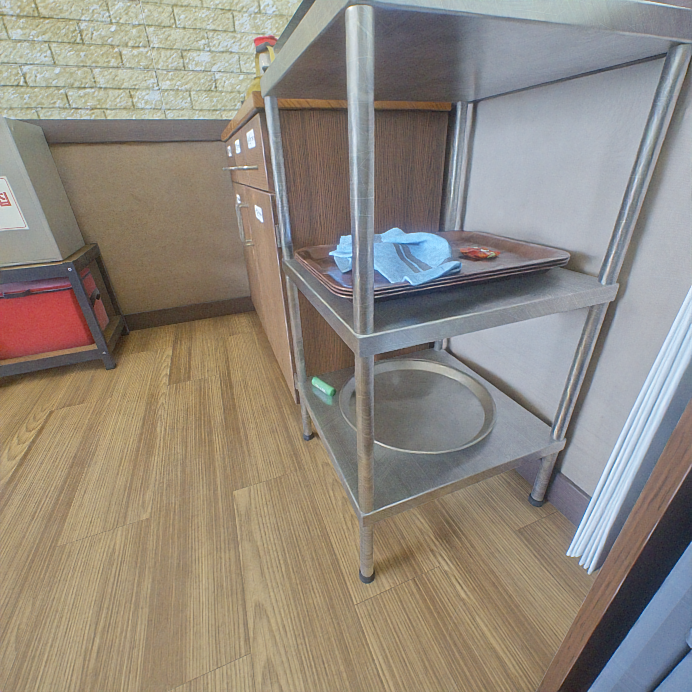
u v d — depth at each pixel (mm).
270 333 1324
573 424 718
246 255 1632
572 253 647
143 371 1398
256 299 1597
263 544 739
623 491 327
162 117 1458
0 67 1237
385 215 895
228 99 1513
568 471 752
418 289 498
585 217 612
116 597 656
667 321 528
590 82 562
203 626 610
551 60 466
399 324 444
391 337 433
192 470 928
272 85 558
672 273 510
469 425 752
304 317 934
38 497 867
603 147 563
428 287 503
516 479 865
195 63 1424
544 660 552
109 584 677
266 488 868
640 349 571
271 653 572
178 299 1786
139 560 717
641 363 574
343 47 383
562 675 401
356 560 702
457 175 833
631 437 318
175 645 586
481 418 771
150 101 1423
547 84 621
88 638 599
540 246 657
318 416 800
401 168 858
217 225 1707
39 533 779
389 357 1101
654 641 283
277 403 1178
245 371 1370
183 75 1426
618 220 518
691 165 467
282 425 1077
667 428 301
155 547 741
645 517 277
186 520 796
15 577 695
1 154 1072
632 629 302
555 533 738
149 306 1750
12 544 758
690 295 255
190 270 1749
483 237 776
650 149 466
